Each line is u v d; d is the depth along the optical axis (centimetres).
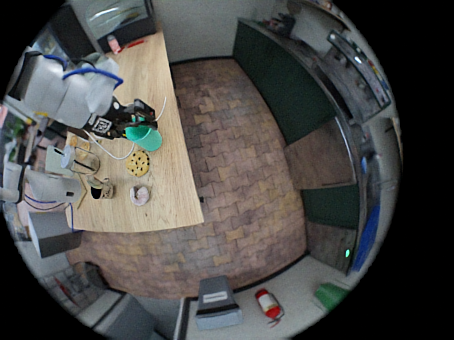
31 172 9.4
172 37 117.0
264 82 123.1
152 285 83.5
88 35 53.5
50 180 16.8
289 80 82.8
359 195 28.3
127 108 17.1
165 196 30.8
